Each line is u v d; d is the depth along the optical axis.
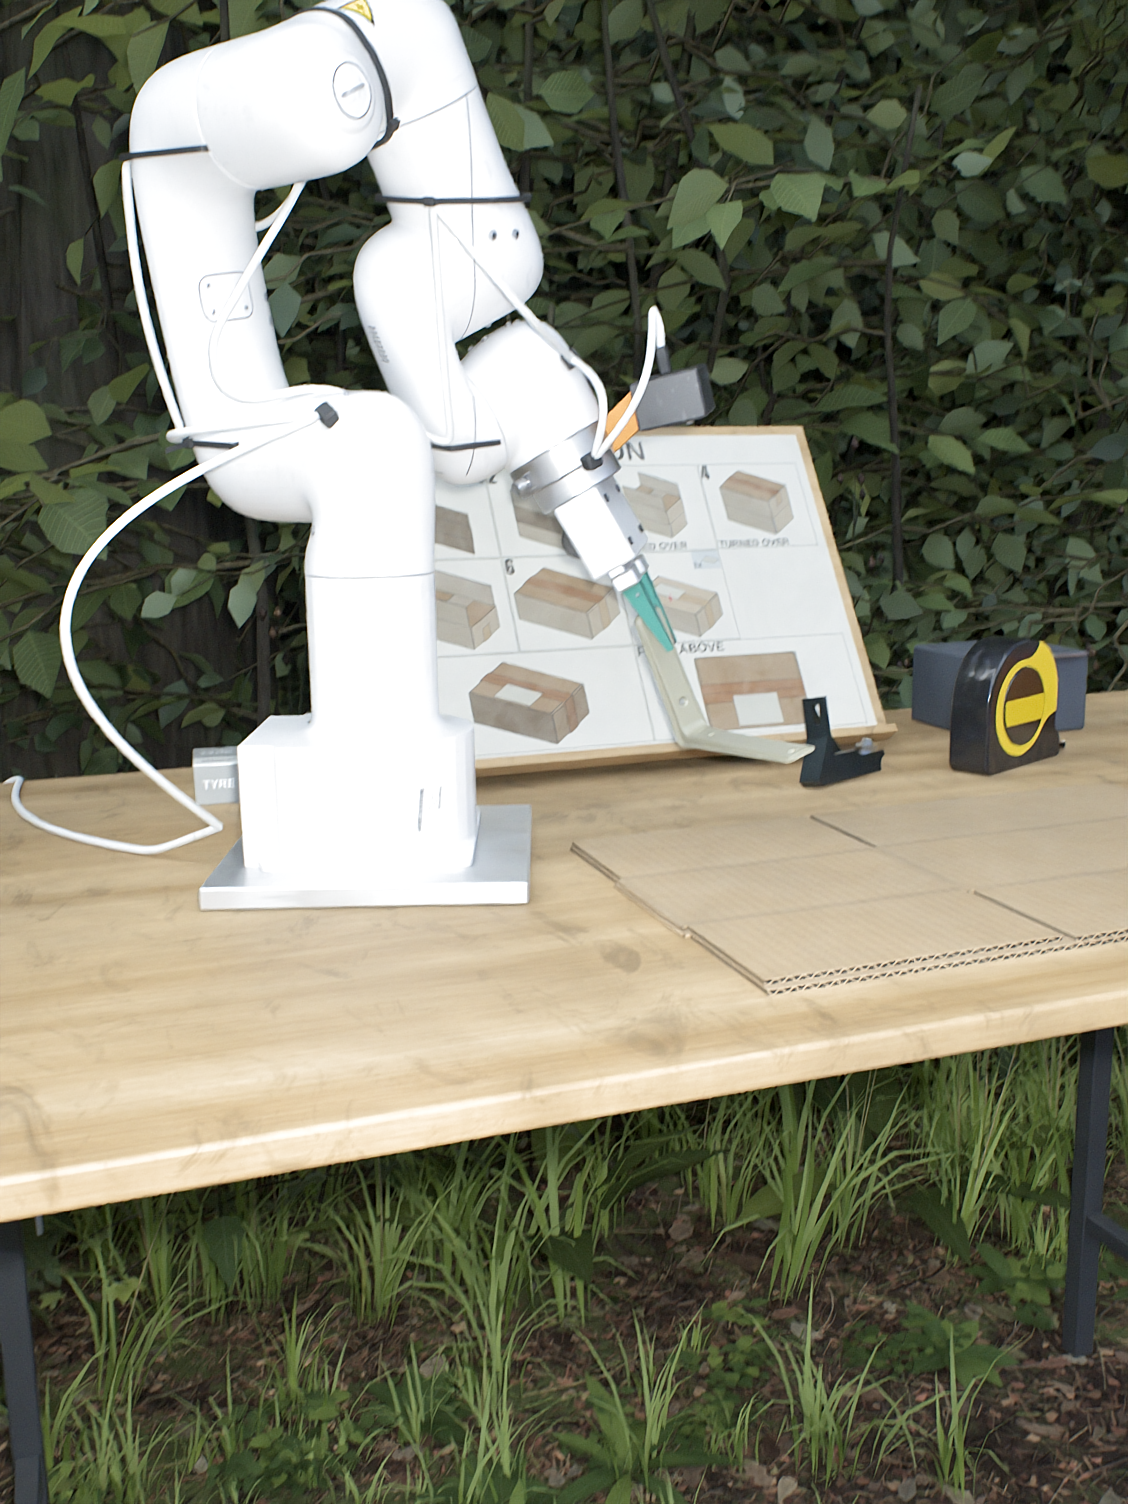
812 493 1.320
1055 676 1.200
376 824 0.857
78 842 0.988
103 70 2.262
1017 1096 2.030
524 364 0.941
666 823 1.016
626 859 0.899
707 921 0.778
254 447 0.819
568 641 1.189
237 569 2.491
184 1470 1.375
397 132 0.846
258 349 0.912
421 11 0.819
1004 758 1.159
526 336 0.946
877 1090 2.121
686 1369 1.576
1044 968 0.720
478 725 1.138
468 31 1.595
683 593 1.239
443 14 0.833
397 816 0.859
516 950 0.757
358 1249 1.697
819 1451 1.479
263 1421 1.480
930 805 1.026
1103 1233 1.568
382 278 0.879
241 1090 0.593
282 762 0.848
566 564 1.216
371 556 0.846
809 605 1.272
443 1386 1.568
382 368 0.933
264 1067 0.615
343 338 2.441
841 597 1.286
